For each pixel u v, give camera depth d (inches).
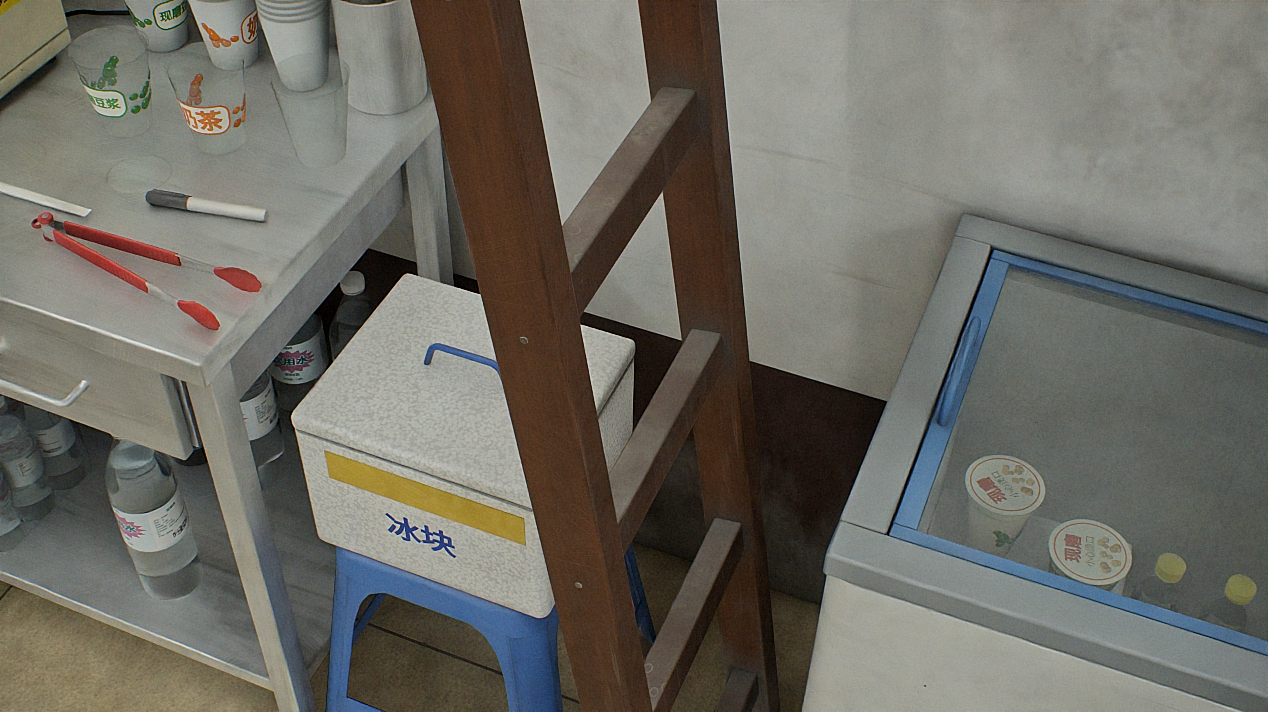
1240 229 59.50
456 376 63.17
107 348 57.60
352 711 73.76
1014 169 61.92
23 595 86.15
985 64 59.20
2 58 66.69
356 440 60.66
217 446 61.44
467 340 64.79
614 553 51.69
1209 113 56.71
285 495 83.46
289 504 82.99
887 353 71.64
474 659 83.66
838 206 66.90
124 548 80.47
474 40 37.70
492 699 81.77
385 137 66.55
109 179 64.01
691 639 63.64
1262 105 55.61
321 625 77.09
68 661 82.92
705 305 59.61
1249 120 56.23
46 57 69.45
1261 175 57.55
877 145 63.87
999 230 62.53
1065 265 61.11
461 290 67.19
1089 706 49.69
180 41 71.40
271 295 59.45
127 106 64.76
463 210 41.99
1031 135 60.52
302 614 77.57
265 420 80.10
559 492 49.08
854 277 69.30
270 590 68.59
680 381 58.31
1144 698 48.30
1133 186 60.18
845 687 54.49
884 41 60.34
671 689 62.23
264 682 74.87
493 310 44.33
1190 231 60.50
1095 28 56.28
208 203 61.98
